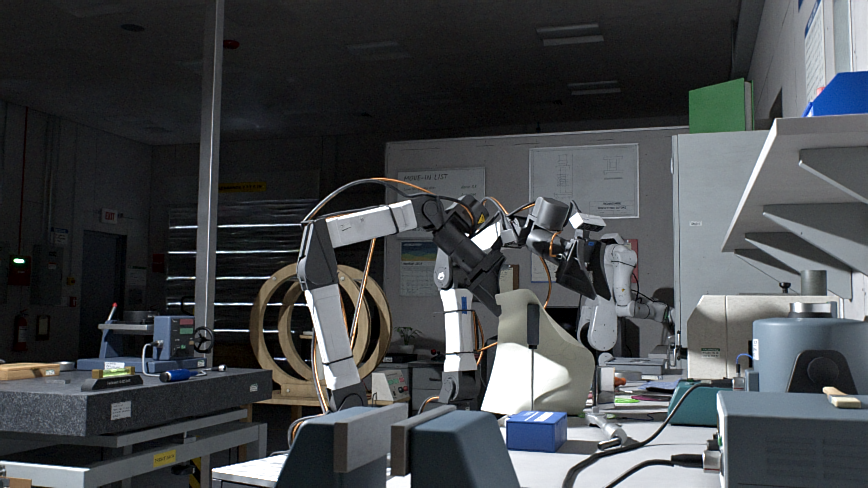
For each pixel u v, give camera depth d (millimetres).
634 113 10206
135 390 2122
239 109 10208
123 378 2128
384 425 515
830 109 1064
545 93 9310
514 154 6359
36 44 7710
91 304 11463
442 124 10926
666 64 8156
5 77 8839
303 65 8323
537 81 8822
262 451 2762
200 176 3474
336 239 1571
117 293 11916
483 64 8230
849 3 2102
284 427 7622
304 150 11780
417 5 6641
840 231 1605
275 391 4280
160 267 12341
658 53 7810
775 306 1820
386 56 8077
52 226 10569
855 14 2046
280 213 11790
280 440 6876
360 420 479
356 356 3965
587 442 1333
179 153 12409
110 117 10801
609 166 6129
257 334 4135
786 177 1310
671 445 1310
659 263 5967
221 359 9518
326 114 10432
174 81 8957
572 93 9354
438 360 5908
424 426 463
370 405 5832
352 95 9486
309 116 10551
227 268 11959
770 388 1250
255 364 9735
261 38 7494
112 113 10476
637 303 4343
